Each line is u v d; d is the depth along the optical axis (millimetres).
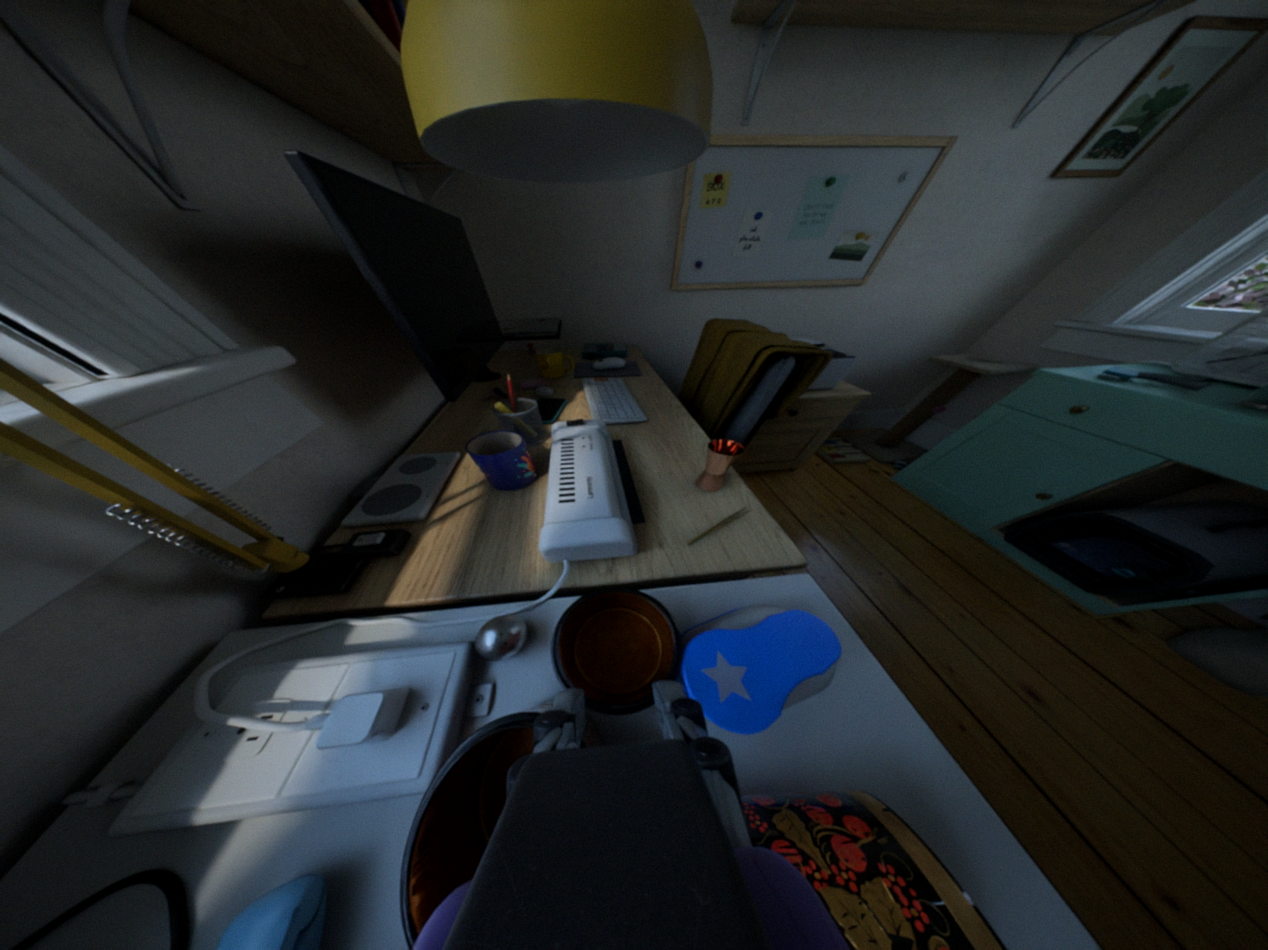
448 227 501
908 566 1023
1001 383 1311
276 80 369
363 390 493
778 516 1234
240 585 296
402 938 140
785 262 1007
